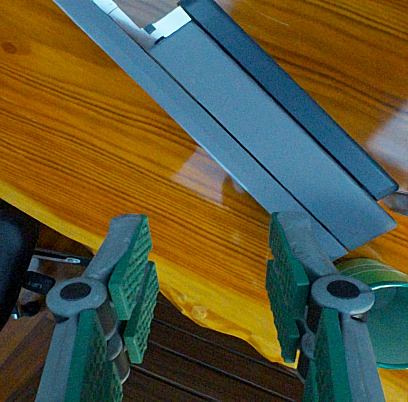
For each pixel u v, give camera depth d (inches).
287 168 13.96
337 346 3.68
